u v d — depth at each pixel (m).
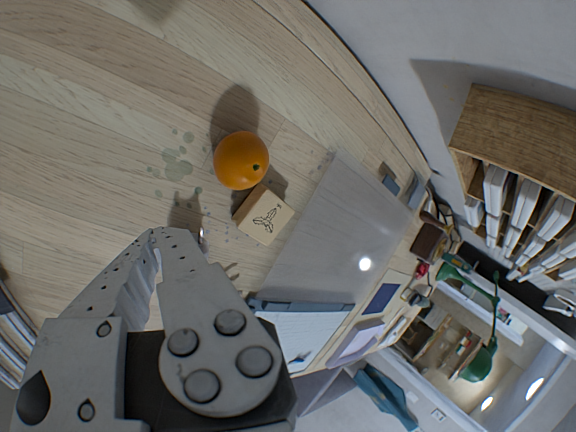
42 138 0.123
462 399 2.924
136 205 0.194
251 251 0.289
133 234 0.202
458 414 1.212
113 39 0.124
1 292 0.112
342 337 0.570
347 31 0.225
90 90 0.133
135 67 0.145
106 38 0.121
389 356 1.848
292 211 0.264
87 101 0.135
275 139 0.243
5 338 0.130
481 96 0.170
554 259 0.179
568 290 0.371
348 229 0.376
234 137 0.187
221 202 0.241
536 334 1.952
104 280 0.066
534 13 0.063
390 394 1.685
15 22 0.063
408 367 1.726
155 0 0.125
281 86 0.220
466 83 0.188
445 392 3.222
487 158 0.160
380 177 0.367
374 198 0.381
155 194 0.200
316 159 0.283
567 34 0.052
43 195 0.139
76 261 0.176
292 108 0.237
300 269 0.354
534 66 0.102
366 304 0.552
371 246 0.441
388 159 0.360
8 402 0.463
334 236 0.343
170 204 0.212
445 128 0.302
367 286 0.511
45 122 0.120
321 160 0.288
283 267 0.332
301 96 0.236
